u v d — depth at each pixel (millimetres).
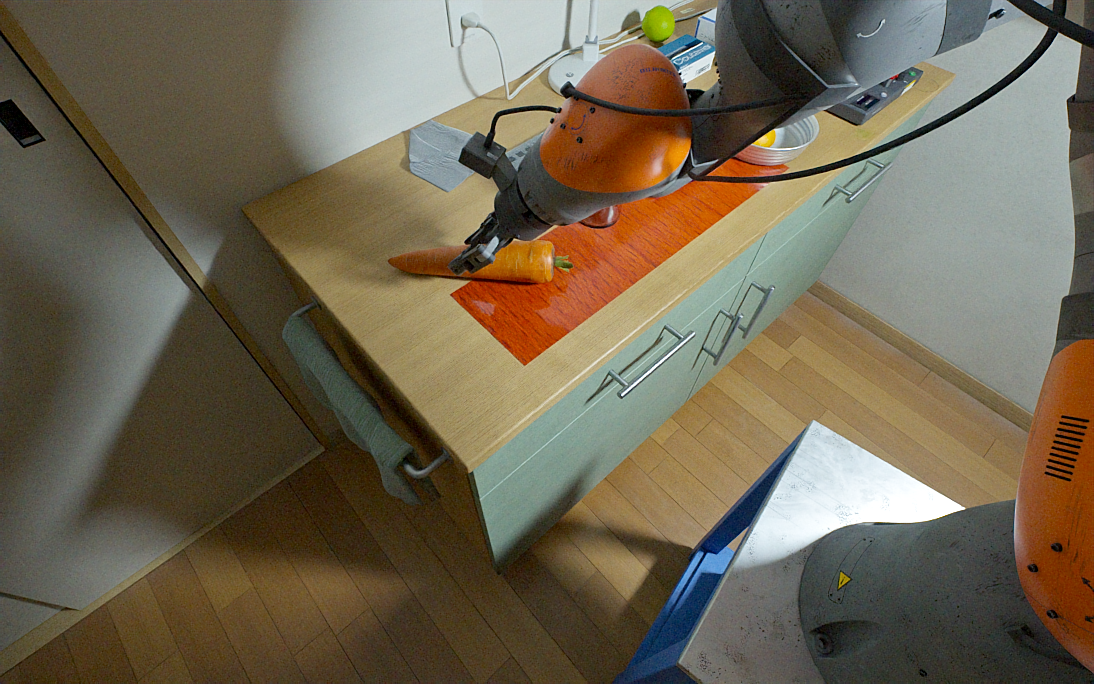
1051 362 330
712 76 1104
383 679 1151
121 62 650
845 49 374
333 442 1449
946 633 439
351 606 1233
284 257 800
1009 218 1260
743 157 926
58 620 1208
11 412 839
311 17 763
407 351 702
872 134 989
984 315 1422
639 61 478
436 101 997
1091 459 285
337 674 1155
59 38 600
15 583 1047
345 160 934
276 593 1247
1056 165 1143
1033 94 1108
